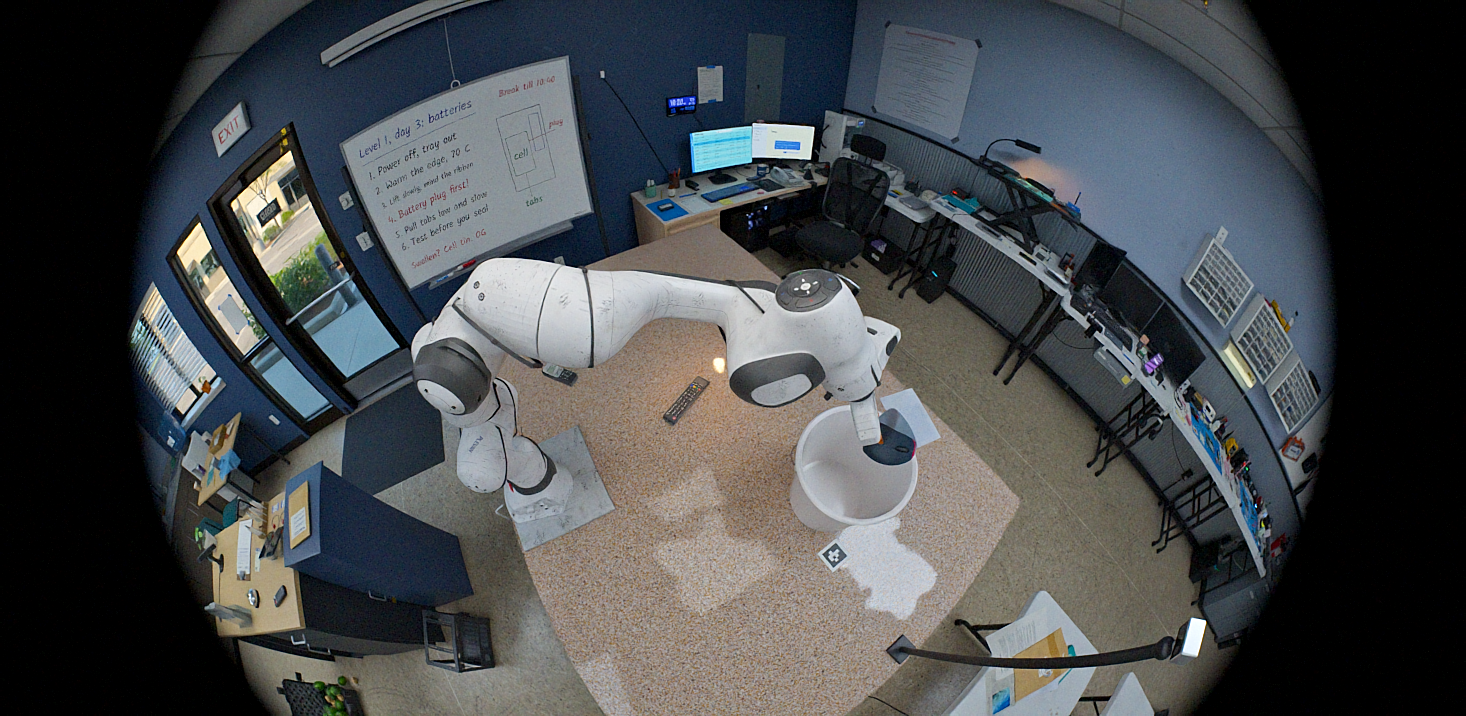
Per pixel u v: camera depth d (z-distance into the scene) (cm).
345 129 81.2
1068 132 134.5
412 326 176.3
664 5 152.6
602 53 156.1
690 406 102.0
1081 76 103.8
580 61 152.1
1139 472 130.0
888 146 274.8
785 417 100.0
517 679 77.5
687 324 126.6
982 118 188.7
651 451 90.8
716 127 238.6
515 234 157.2
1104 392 164.8
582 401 101.0
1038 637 51.7
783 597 63.4
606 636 53.6
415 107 85.1
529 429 92.0
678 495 82.1
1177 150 62.8
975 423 187.8
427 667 62.3
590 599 59.9
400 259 118.2
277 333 88.1
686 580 66.1
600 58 157.7
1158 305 104.3
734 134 229.8
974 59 166.0
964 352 233.2
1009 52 139.9
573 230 224.5
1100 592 80.9
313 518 39.0
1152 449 119.5
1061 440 169.3
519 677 78.7
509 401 57.9
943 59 186.8
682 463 88.7
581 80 160.8
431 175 109.0
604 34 148.0
